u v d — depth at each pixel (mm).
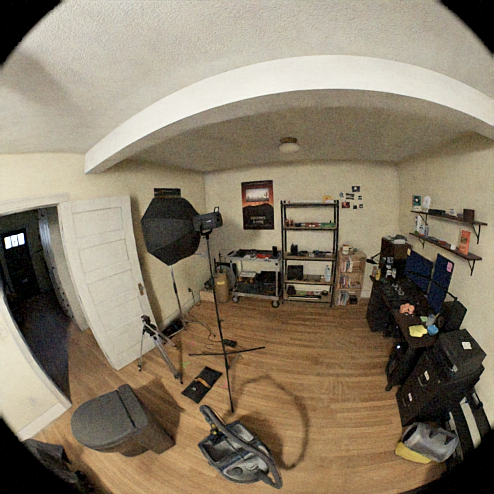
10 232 1879
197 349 2056
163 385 1416
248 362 1842
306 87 576
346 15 228
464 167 791
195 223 1345
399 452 361
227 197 3424
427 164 1430
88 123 754
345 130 1419
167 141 1554
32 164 682
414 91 398
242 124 1392
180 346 2088
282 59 562
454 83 256
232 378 1604
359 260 2838
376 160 2387
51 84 254
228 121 1308
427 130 929
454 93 284
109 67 387
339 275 2728
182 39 382
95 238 1392
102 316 1429
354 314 2507
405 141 1344
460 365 423
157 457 591
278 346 2083
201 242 3495
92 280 1358
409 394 769
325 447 713
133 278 1806
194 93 737
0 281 1024
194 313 2917
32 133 455
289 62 559
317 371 1590
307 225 2724
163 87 696
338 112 1080
